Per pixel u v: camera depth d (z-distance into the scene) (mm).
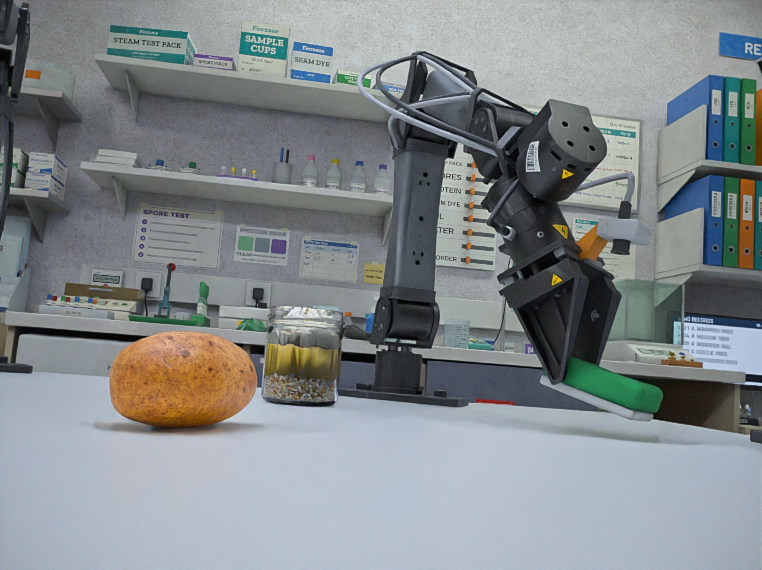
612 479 333
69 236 2394
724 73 2814
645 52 2774
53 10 2465
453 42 2664
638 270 2674
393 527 199
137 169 2194
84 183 2419
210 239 2456
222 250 2462
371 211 2459
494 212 625
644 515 247
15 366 880
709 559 190
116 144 2448
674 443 579
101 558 149
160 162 2318
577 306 591
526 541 194
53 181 2252
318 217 2522
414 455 366
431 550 177
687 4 2822
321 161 2545
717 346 2512
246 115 2523
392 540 184
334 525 196
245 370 426
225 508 206
